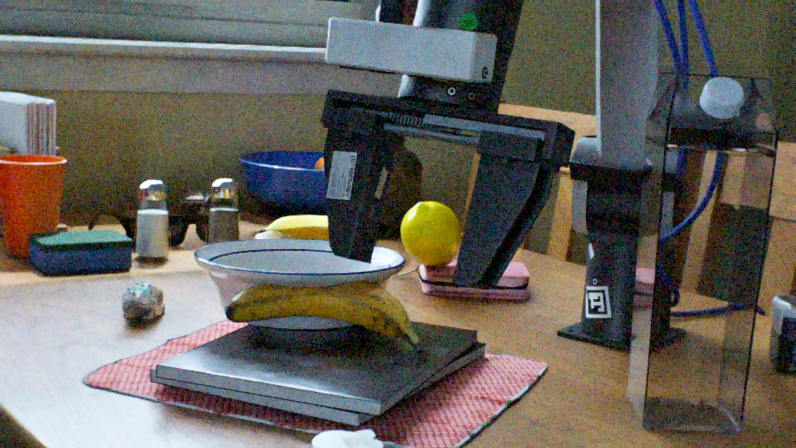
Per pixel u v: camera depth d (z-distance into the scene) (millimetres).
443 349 902
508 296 1189
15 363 883
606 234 1026
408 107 655
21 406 789
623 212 1014
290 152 1751
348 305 910
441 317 1099
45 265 1183
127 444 730
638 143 990
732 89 777
